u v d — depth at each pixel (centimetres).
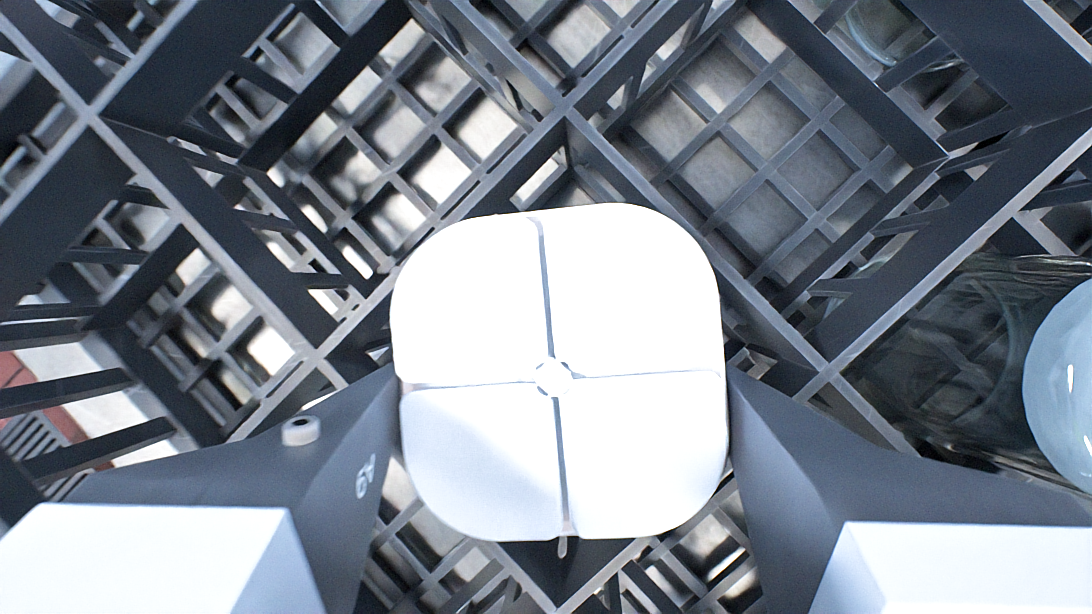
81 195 16.6
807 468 8.6
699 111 21.2
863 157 20.7
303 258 22.9
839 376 13.2
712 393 11.5
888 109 19.0
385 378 12.4
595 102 15.1
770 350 17.0
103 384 20.9
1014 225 18.5
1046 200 16.6
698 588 21.7
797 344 13.3
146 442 20.7
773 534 9.6
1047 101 14.1
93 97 15.6
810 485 8.2
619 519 11.9
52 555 7.0
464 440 12.3
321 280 18.7
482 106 23.0
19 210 15.4
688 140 22.3
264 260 16.2
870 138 21.6
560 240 11.9
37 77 22.7
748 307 14.1
